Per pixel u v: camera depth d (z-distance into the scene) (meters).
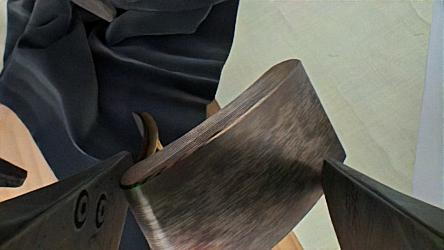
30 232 0.068
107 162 0.115
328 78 0.206
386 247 0.081
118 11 0.241
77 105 0.207
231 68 0.222
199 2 0.208
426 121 0.187
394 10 0.209
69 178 0.097
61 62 0.212
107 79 0.237
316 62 0.211
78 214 0.088
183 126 0.215
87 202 0.093
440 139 0.183
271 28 0.223
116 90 0.230
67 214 0.083
